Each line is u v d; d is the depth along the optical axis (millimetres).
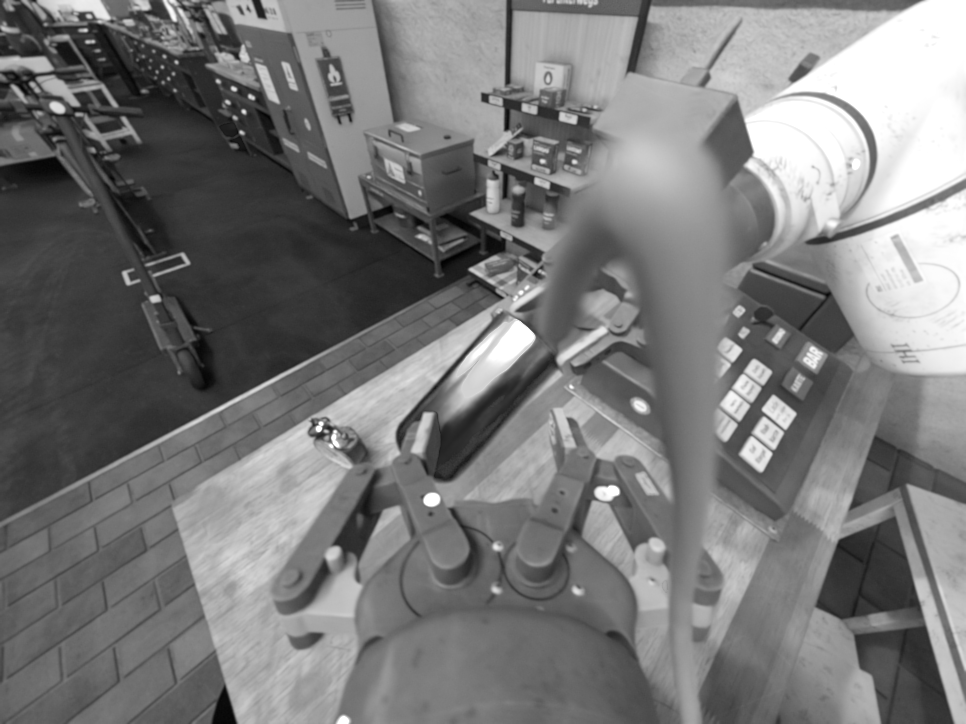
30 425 1643
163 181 3641
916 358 271
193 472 1480
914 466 1482
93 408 1706
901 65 218
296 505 458
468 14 1886
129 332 2074
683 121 162
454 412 225
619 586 103
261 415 1672
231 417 1665
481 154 1822
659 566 114
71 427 1634
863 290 274
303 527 440
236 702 334
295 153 2902
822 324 614
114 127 4095
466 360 235
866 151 215
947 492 1408
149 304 2036
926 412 1417
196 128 4948
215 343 2007
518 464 495
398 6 2206
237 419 1659
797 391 515
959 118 219
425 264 2557
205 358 1928
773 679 343
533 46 1573
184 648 1091
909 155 226
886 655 1072
